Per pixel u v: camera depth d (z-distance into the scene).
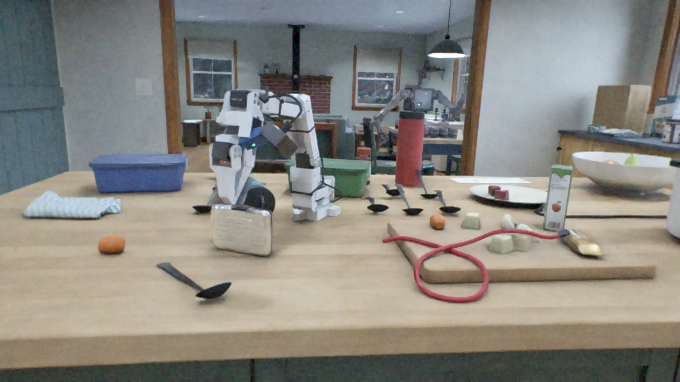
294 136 0.866
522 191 1.213
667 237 0.894
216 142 0.656
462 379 0.591
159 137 3.440
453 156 5.408
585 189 1.334
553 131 3.762
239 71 9.510
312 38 9.517
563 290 0.631
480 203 1.119
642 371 0.617
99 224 0.855
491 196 1.171
